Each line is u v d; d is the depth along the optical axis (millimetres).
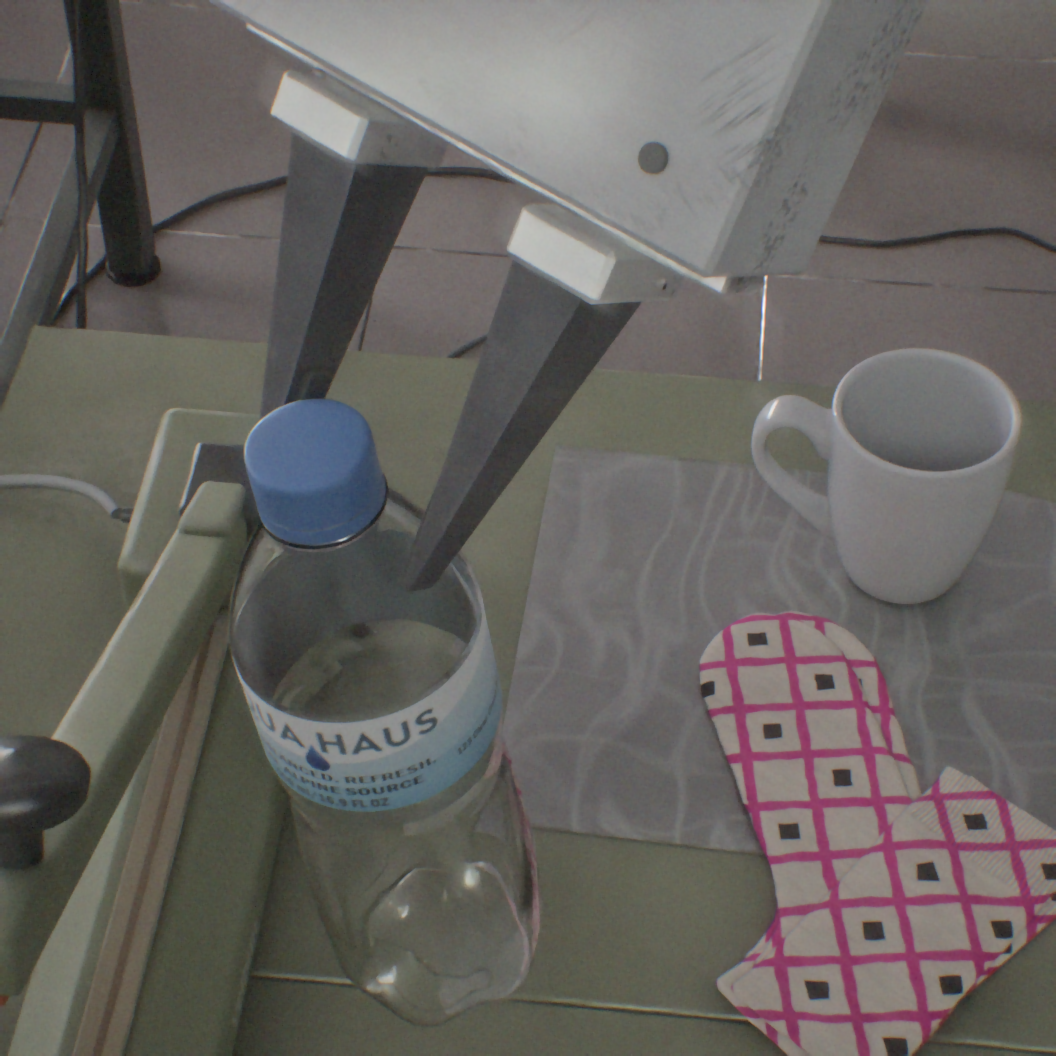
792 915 1000
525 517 1165
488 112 482
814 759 1056
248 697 560
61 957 931
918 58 2881
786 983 973
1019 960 993
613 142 467
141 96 2818
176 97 2818
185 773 978
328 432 518
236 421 1098
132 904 934
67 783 735
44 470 1184
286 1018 971
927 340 2537
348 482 511
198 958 931
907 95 2831
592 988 981
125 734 836
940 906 1000
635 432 1206
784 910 1002
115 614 1119
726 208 456
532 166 477
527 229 485
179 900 940
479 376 503
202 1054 909
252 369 1236
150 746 992
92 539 1152
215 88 2831
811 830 1030
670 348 2526
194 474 1043
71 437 1200
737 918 1005
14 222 2657
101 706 852
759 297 2583
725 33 453
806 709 1076
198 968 928
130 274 2584
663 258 481
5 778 731
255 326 2544
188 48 2885
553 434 1205
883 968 979
